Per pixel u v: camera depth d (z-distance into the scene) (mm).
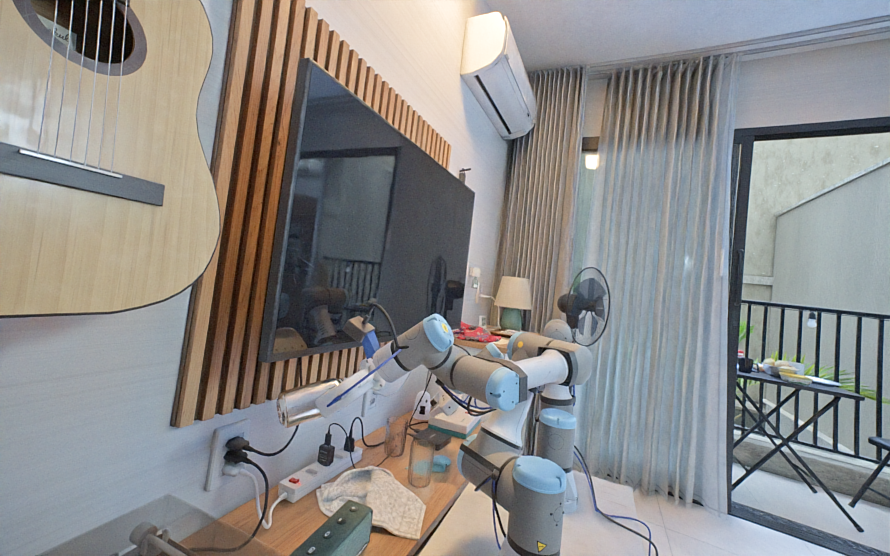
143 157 489
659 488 2152
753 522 2038
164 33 509
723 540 1843
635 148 2298
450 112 1694
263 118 794
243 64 739
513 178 2499
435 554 704
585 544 787
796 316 5181
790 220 5599
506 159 2582
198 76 549
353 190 841
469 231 1533
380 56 1184
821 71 2101
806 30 1988
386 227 976
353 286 870
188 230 542
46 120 411
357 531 698
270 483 922
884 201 3811
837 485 2599
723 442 2012
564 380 691
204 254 565
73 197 430
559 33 2166
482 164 2143
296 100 697
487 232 2328
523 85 2039
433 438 1251
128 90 474
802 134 2149
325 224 769
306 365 965
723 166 2108
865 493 2549
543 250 2363
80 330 570
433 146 1513
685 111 2184
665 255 2154
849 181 4338
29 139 401
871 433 3734
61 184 417
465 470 738
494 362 631
